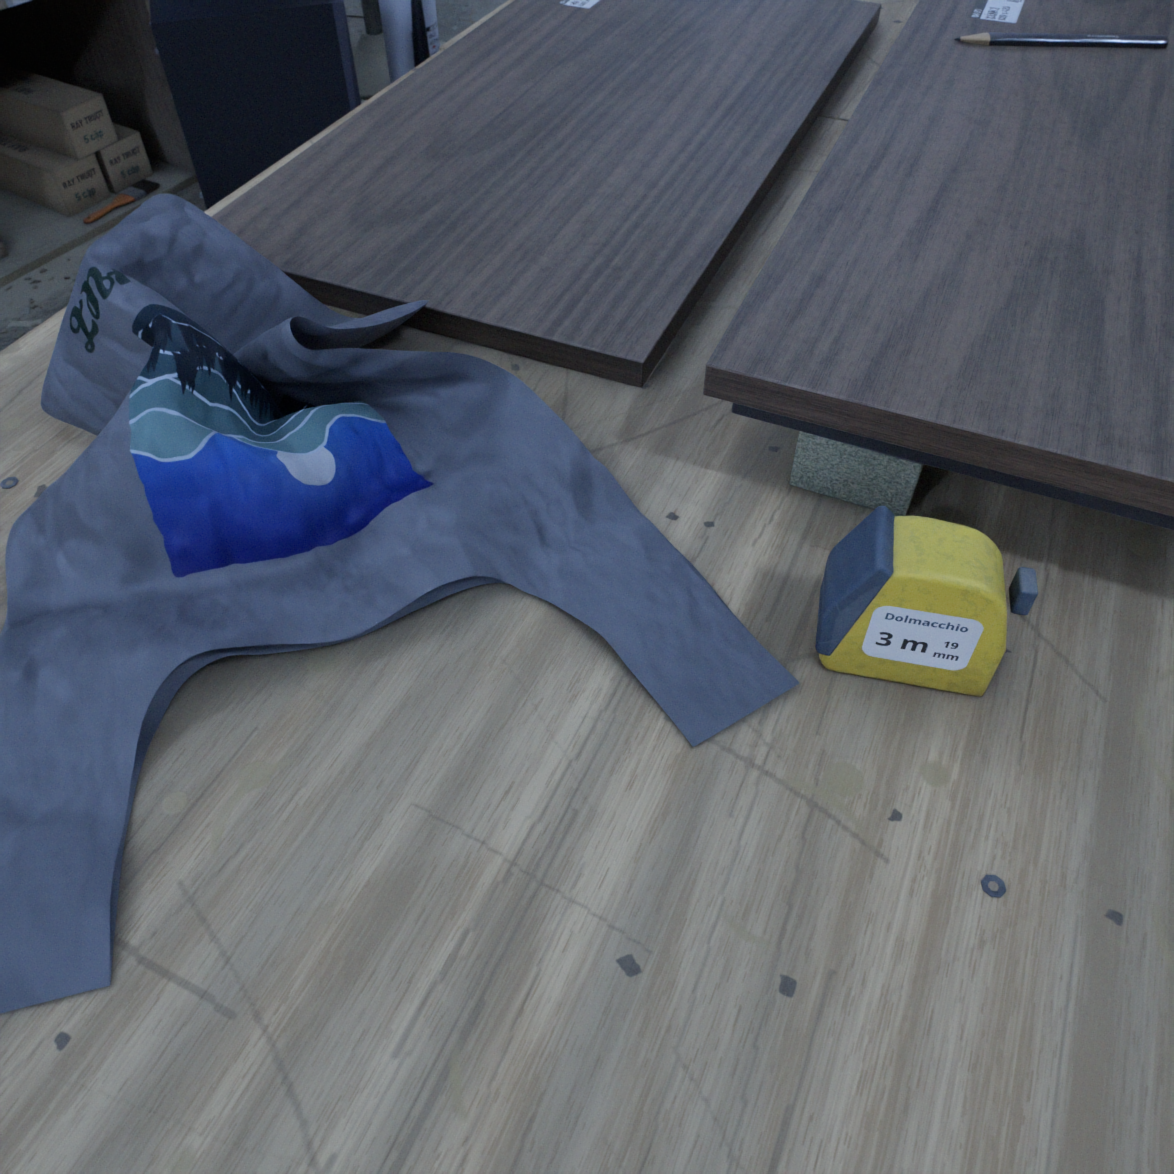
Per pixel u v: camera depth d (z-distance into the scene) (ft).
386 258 2.030
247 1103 1.010
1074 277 1.630
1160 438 1.350
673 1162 0.971
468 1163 0.972
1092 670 1.375
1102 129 2.012
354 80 6.684
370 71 8.615
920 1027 1.055
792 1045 1.044
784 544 1.546
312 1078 1.026
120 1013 1.072
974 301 1.584
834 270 1.651
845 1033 1.052
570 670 1.382
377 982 1.092
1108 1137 0.983
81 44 7.215
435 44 7.676
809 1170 0.966
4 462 1.694
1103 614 1.444
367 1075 1.027
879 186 1.852
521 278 1.973
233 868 1.185
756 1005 1.072
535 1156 0.976
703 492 1.628
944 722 1.318
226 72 6.401
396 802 1.243
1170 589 1.476
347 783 1.262
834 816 1.225
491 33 2.890
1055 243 1.705
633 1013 1.067
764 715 1.328
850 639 1.312
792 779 1.261
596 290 1.941
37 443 1.728
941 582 1.202
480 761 1.283
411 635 1.427
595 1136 0.987
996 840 1.202
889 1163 0.969
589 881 1.170
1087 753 1.284
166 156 7.512
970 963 1.101
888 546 1.232
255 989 1.088
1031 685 1.358
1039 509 1.595
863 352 1.492
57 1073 1.031
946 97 2.126
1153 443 1.343
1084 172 1.884
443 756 1.289
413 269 2.000
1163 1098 1.007
